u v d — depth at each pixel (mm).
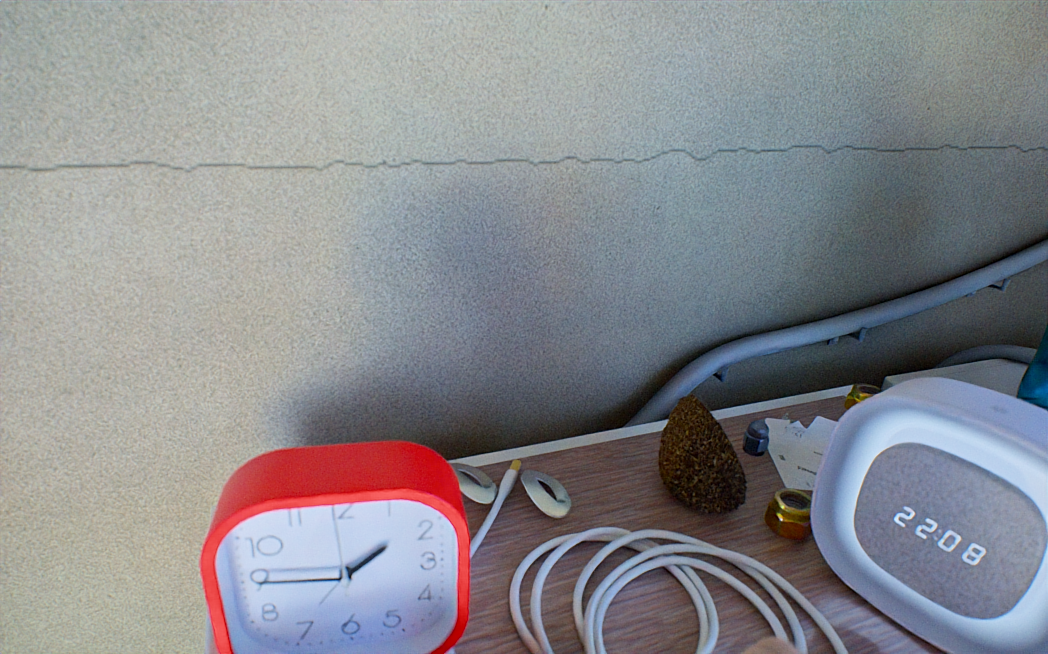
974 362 697
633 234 557
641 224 556
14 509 463
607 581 363
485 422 583
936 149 645
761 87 543
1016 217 734
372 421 540
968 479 306
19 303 410
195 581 542
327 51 414
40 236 399
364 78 429
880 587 364
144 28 375
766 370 690
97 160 394
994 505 299
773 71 540
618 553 391
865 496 351
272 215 444
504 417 589
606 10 469
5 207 387
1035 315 830
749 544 405
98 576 508
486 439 592
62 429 452
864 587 367
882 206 651
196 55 390
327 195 451
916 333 756
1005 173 697
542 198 512
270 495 254
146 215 416
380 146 451
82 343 434
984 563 308
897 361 765
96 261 416
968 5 585
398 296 502
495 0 438
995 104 649
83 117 382
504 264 524
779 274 639
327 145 438
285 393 502
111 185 402
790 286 651
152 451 482
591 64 481
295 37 405
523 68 464
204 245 436
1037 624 309
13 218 390
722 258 604
